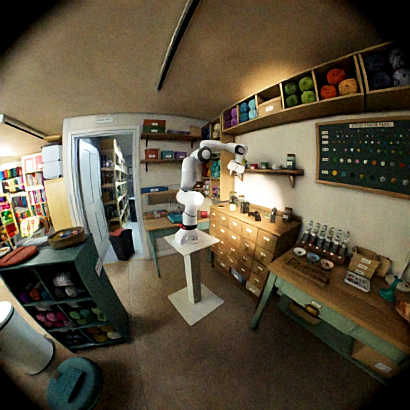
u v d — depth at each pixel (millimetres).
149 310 1080
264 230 957
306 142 835
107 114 1183
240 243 1213
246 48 471
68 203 1195
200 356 664
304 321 710
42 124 735
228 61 621
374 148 379
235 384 436
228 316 1062
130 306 1077
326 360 406
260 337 788
